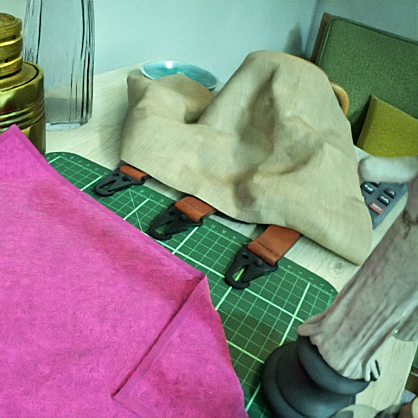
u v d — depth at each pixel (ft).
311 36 3.967
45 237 1.027
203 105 1.618
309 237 1.070
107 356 0.799
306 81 1.227
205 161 1.243
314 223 1.029
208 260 1.017
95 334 0.834
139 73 1.937
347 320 0.593
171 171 1.208
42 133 1.248
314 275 1.002
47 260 0.972
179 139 1.244
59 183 1.191
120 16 1.934
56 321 0.851
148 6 2.028
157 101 1.377
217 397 0.725
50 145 1.380
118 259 0.989
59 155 1.316
